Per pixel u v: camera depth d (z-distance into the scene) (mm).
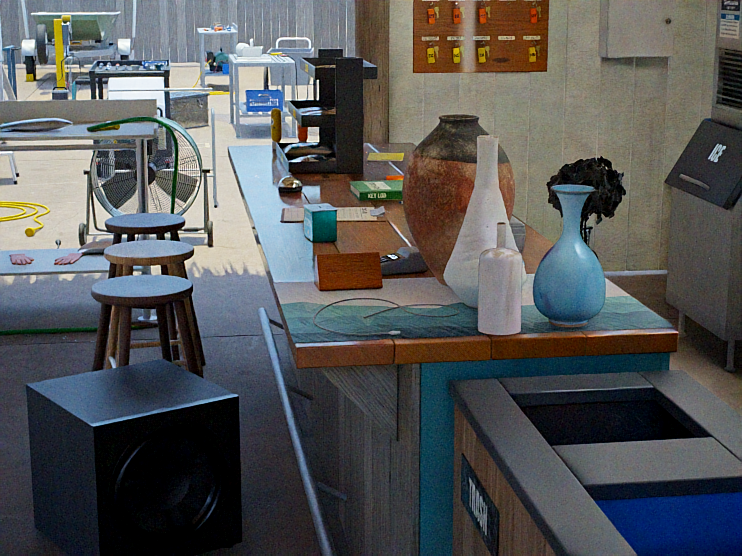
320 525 3572
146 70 10772
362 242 3714
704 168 5781
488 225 2931
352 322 2872
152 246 4964
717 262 5616
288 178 4539
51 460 3879
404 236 3794
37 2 22613
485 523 2479
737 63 5767
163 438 3747
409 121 7079
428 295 3107
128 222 5429
